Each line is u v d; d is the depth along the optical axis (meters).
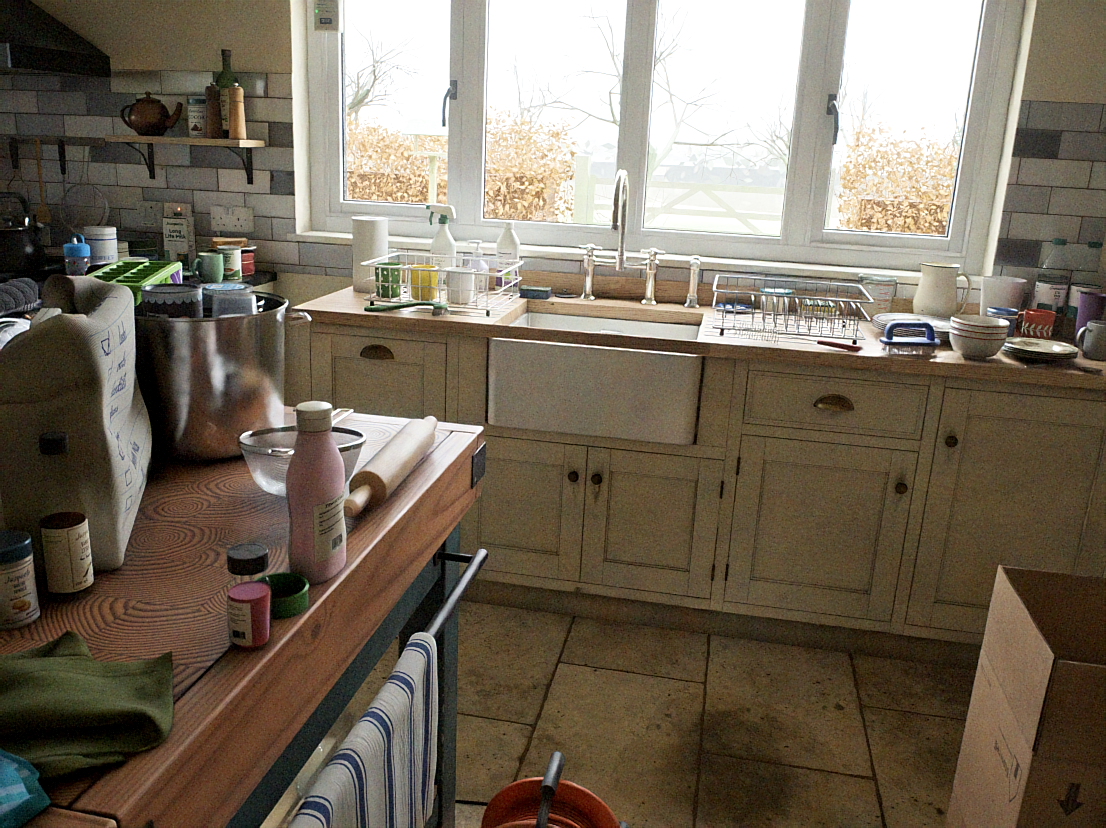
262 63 3.139
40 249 3.001
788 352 2.434
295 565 1.073
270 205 3.260
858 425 2.484
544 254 3.109
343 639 1.125
